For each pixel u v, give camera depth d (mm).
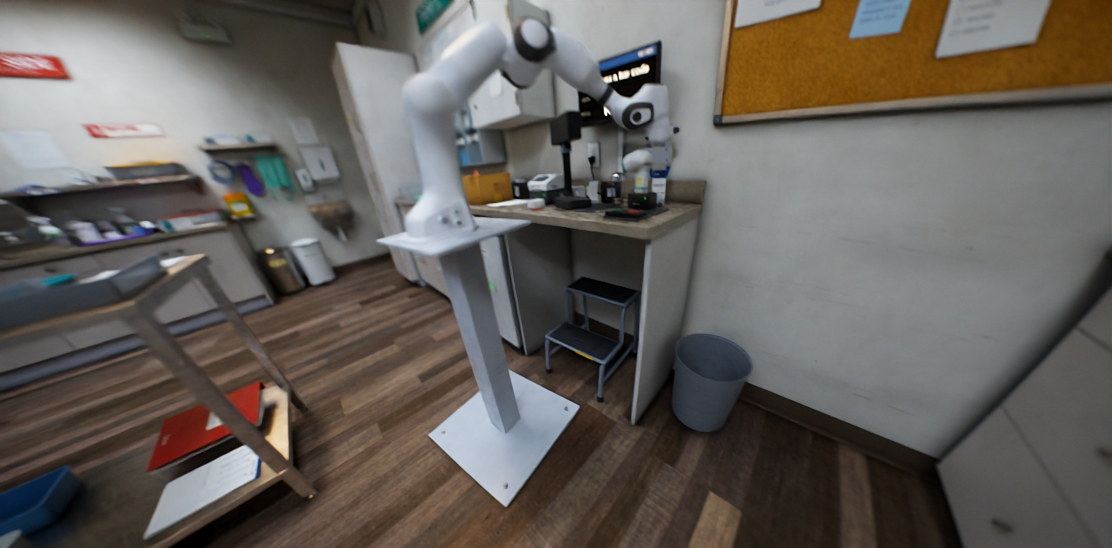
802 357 963
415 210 664
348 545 755
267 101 2401
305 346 1798
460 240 646
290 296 2681
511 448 1048
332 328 2014
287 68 2437
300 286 2791
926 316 683
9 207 1492
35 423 1168
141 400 1332
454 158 671
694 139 955
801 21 638
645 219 790
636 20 920
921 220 630
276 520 812
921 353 715
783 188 825
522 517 828
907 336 727
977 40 463
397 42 2192
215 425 882
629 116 817
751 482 866
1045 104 439
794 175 792
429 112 548
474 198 1384
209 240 2038
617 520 804
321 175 2818
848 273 782
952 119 535
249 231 2554
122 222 1853
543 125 1424
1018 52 435
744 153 864
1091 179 429
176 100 1972
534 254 1426
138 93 1811
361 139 2083
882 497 765
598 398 1248
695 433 1062
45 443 1056
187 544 733
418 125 578
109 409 1268
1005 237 537
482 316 874
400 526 807
